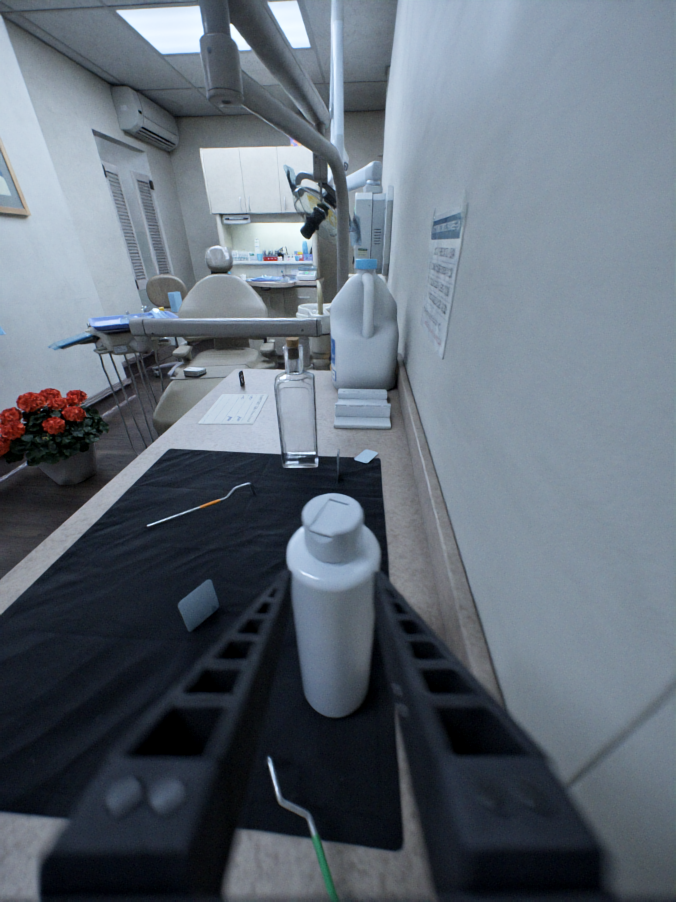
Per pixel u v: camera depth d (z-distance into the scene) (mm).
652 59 111
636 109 117
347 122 3693
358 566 164
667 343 101
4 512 1685
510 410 208
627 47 122
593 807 125
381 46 2476
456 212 351
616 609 117
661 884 97
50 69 2468
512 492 201
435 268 451
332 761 213
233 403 705
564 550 148
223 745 57
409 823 190
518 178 209
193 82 3003
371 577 165
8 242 1922
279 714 234
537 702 165
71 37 2359
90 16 2147
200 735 66
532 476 178
